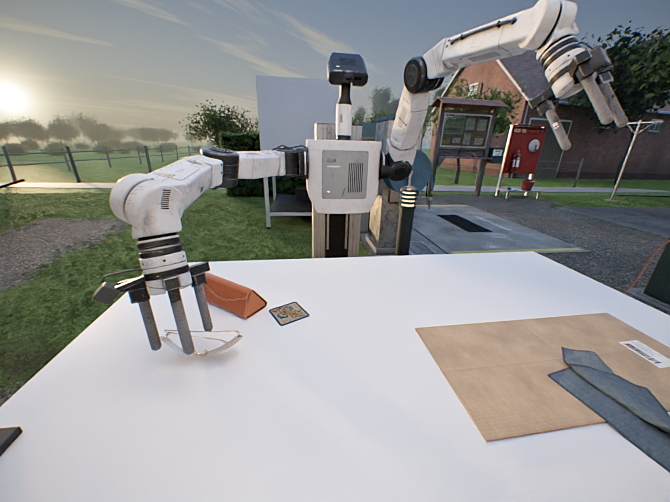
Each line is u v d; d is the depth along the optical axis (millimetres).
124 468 337
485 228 4023
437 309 694
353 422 406
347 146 1090
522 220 4565
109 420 395
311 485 328
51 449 354
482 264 969
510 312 690
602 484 335
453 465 354
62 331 1644
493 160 6320
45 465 336
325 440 379
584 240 3648
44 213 4102
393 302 719
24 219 3784
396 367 509
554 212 5236
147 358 510
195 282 516
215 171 710
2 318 1738
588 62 481
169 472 336
